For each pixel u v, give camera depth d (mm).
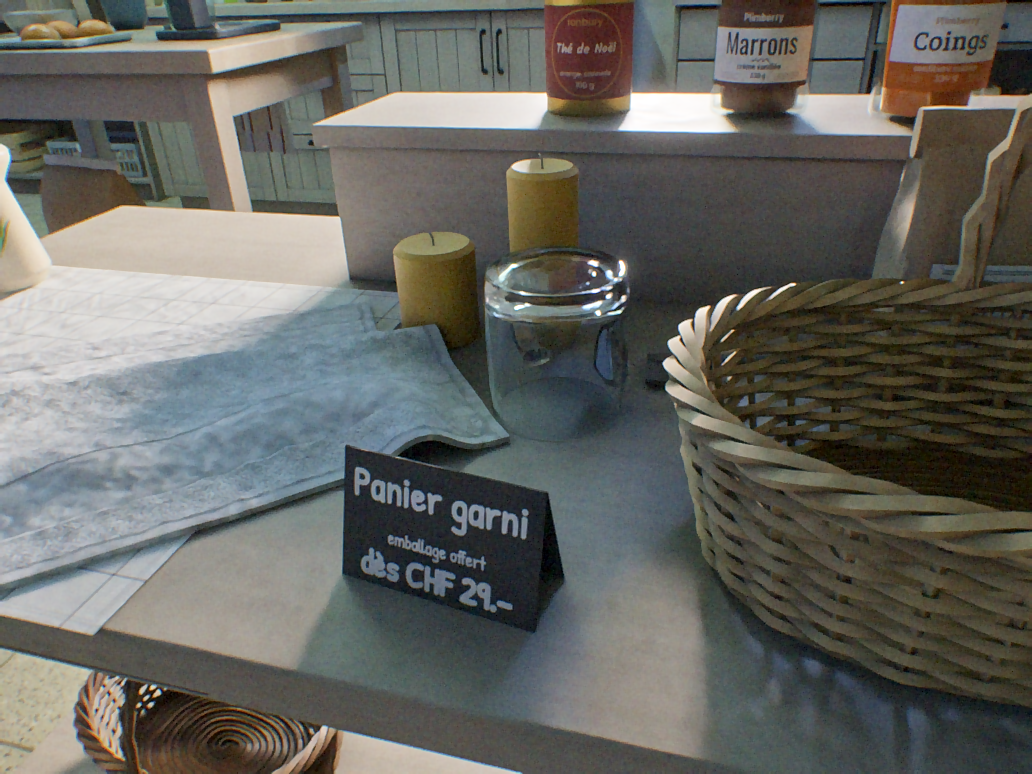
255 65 1524
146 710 907
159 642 333
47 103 1501
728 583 334
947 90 535
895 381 420
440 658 319
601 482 422
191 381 511
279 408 458
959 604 260
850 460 425
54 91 1484
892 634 283
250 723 888
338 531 394
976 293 396
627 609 340
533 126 601
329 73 1794
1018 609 251
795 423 431
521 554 324
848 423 434
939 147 428
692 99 686
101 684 850
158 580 366
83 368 557
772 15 553
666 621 333
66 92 1477
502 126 605
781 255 594
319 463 437
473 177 632
